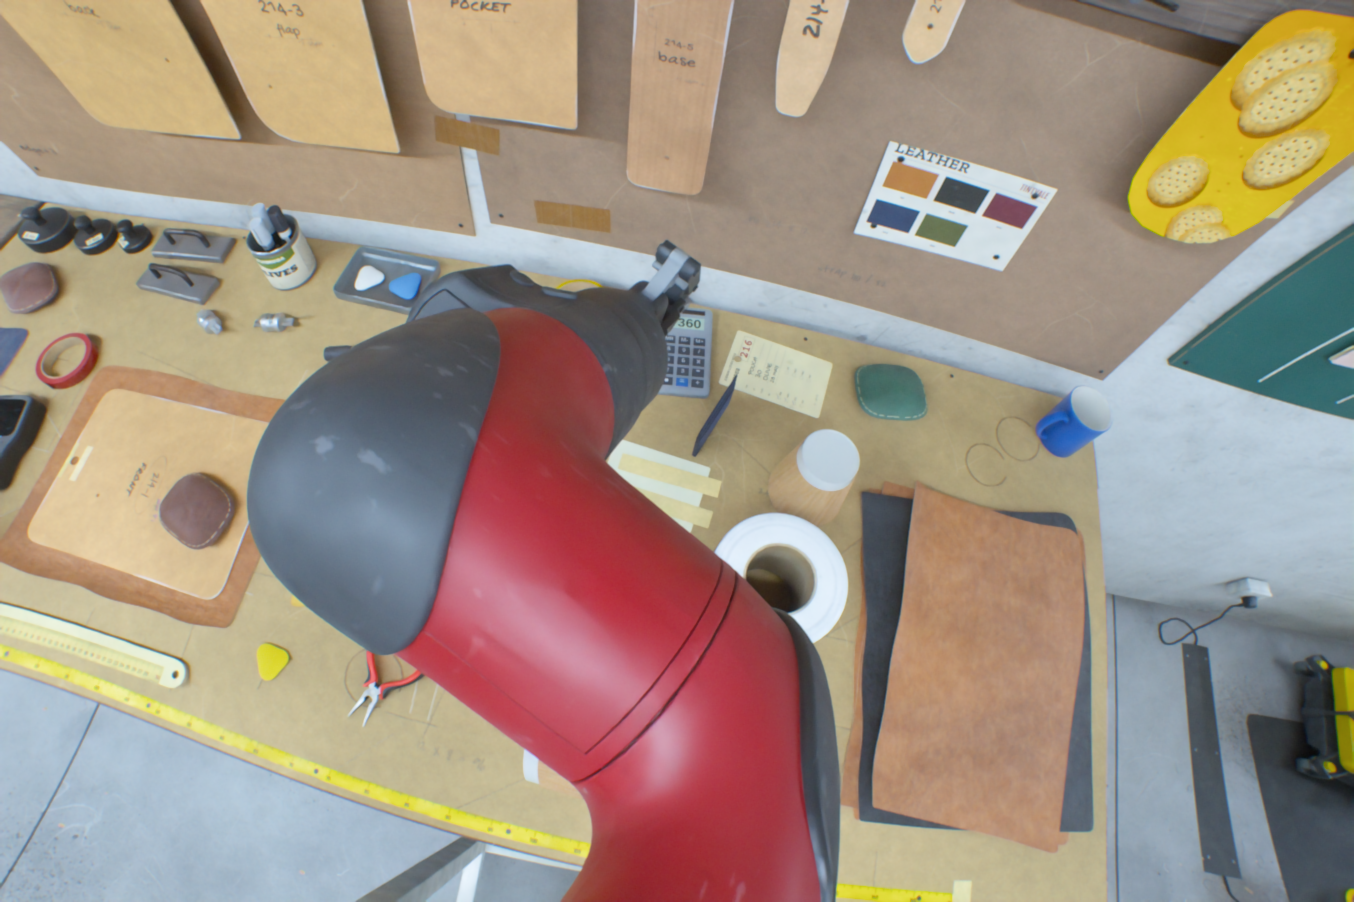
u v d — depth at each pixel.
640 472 0.841
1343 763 1.424
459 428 0.159
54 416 0.812
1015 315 0.843
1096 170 0.603
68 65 0.669
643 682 0.157
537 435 0.177
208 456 0.801
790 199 0.767
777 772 0.149
